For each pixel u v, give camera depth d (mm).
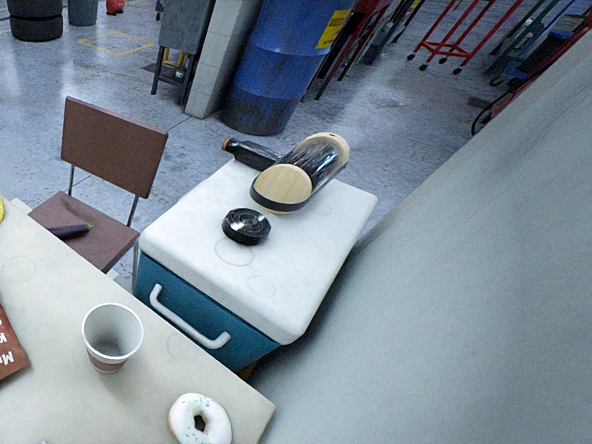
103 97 2936
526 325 202
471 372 214
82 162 1058
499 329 219
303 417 389
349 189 722
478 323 240
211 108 2657
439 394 226
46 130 2504
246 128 2484
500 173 377
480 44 3267
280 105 2294
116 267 1583
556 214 246
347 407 319
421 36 4558
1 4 5476
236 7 2052
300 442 353
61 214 1141
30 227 697
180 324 650
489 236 307
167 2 2409
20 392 465
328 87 3187
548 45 2886
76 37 4207
